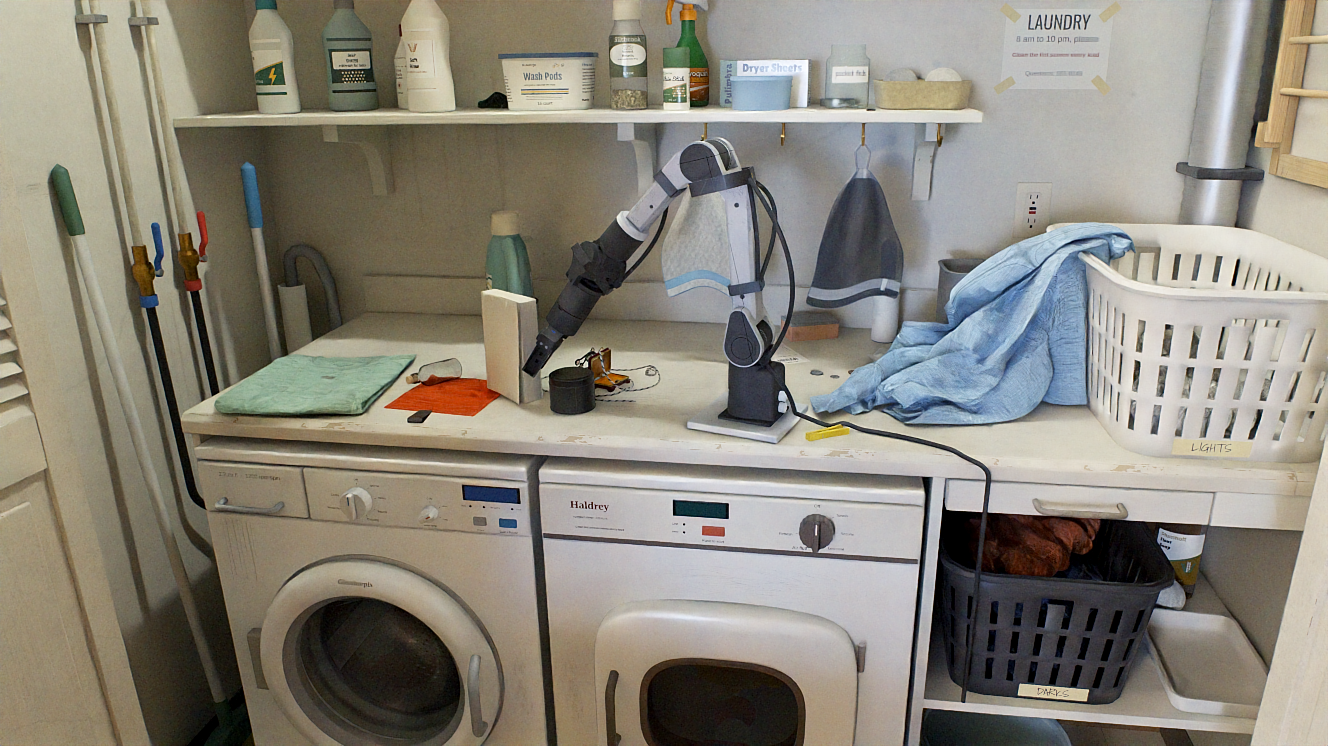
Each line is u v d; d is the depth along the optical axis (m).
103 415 1.640
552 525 1.460
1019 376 1.439
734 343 1.393
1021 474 1.320
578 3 1.873
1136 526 1.557
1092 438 1.386
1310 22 1.495
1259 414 1.374
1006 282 1.470
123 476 1.694
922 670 1.474
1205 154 1.679
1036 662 1.511
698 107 1.772
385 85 1.994
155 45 1.672
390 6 1.938
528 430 1.447
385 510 1.503
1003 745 1.815
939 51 1.790
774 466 1.380
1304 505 1.272
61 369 1.541
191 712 1.906
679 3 1.747
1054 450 1.346
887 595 1.407
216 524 1.578
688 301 2.018
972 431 1.419
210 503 1.560
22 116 1.438
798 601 1.436
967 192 1.867
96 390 1.621
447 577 1.532
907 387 1.450
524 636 1.545
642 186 1.931
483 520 1.473
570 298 1.480
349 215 2.106
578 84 1.713
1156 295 1.218
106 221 1.627
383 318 2.102
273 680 1.611
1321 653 1.036
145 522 1.756
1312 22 1.497
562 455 1.433
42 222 1.488
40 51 1.465
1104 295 1.370
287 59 1.787
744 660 1.443
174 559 1.711
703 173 1.328
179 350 1.835
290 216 2.131
